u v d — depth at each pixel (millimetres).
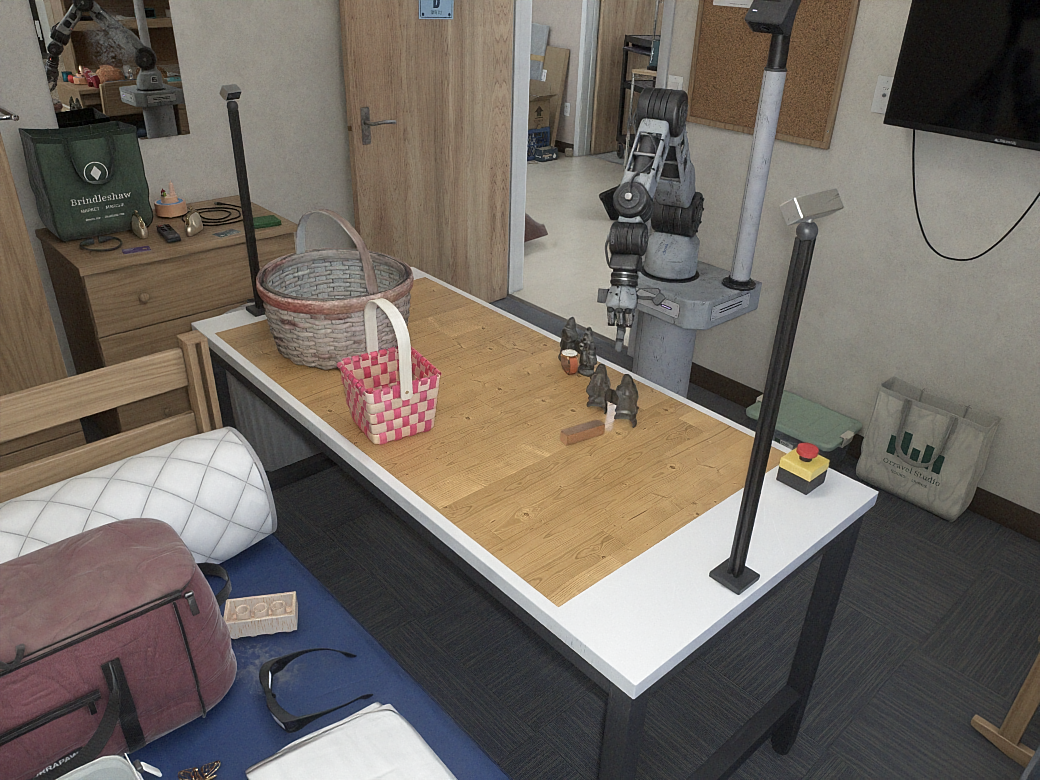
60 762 1150
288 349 1912
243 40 3035
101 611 1140
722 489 1537
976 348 2602
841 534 1522
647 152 1713
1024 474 2612
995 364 2573
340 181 3550
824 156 2783
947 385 2711
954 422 2580
